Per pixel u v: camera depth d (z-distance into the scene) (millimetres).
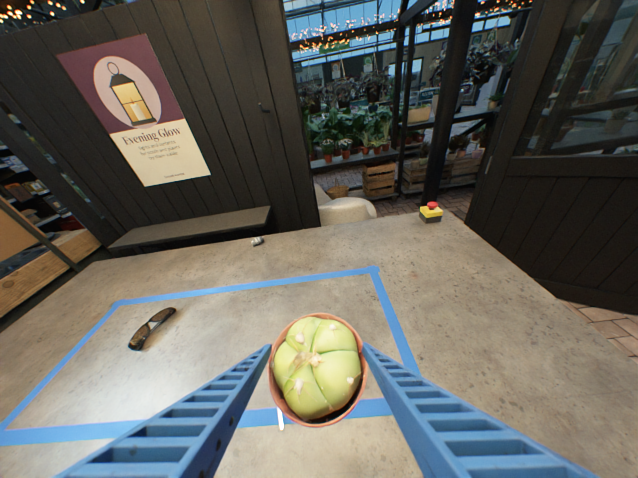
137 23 811
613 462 309
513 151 1081
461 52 1770
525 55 911
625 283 1194
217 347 575
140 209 1292
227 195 1258
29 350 674
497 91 2408
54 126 1009
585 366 409
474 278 624
